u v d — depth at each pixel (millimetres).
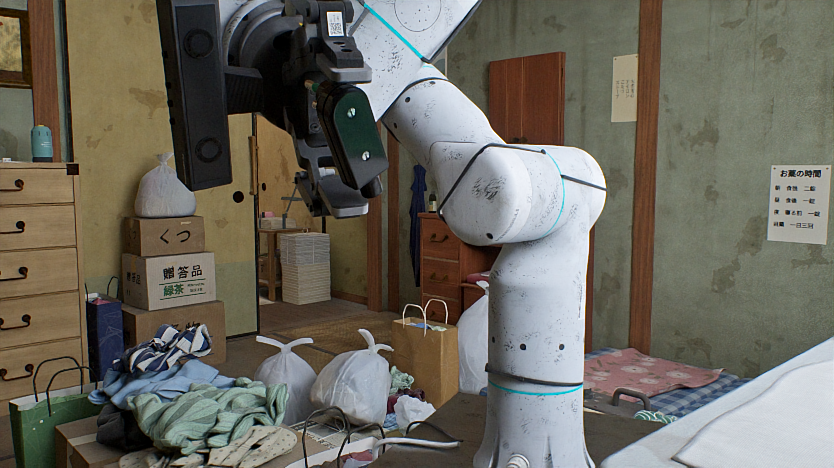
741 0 2727
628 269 3180
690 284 2965
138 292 3089
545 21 3423
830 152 2533
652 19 2995
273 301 4783
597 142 3253
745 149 2756
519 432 845
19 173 2562
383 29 608
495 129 3619
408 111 867
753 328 2782
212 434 1446
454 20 634
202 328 1729
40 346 2656
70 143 3097
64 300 2703
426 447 968
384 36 610
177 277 3130
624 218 3177
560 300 826
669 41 2957
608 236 3245
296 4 403
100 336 2911
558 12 3362
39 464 1727
